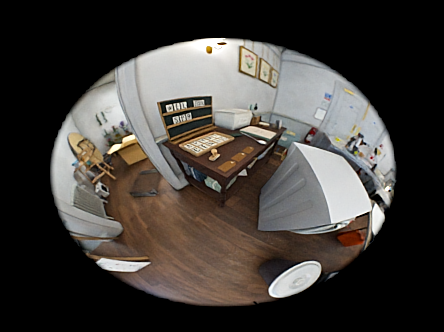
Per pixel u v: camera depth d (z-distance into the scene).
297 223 0.374
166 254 0.607
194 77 0.401
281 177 0.714
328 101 0.801
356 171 1.208
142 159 1.678
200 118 0.668
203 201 1.130
